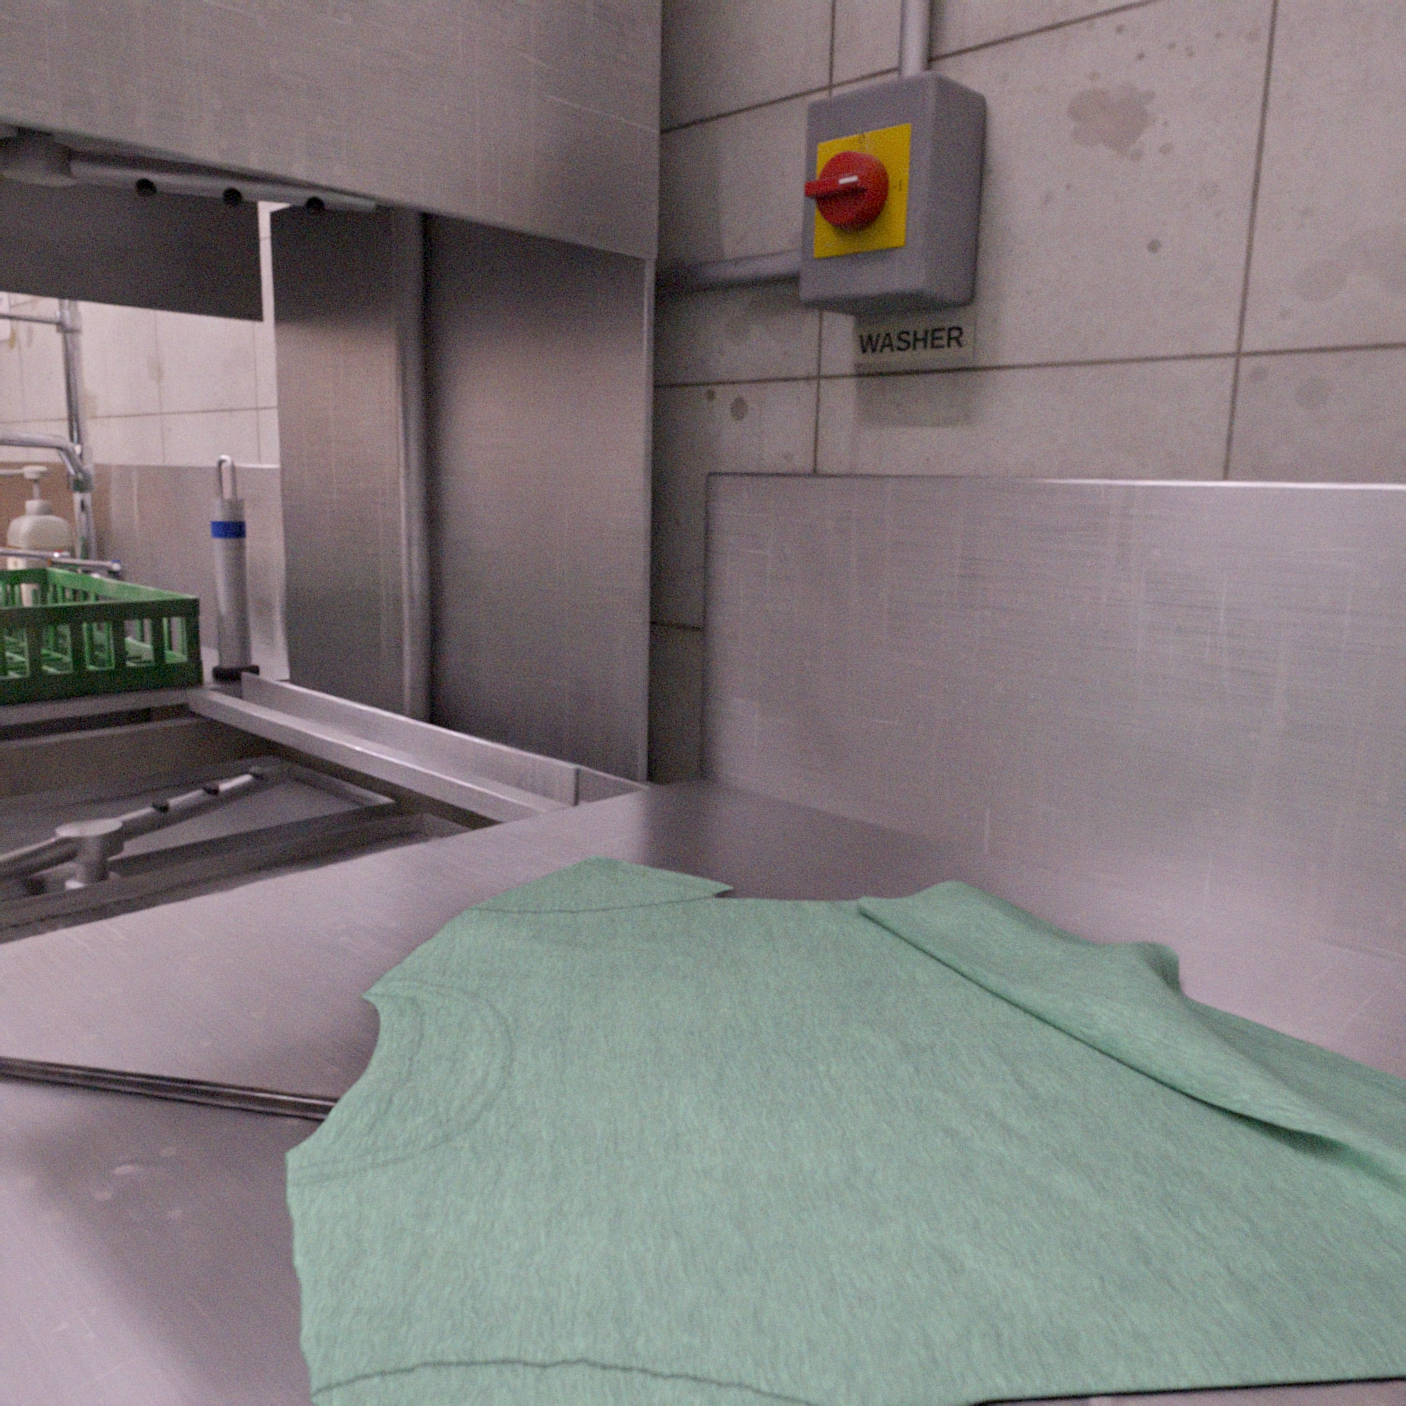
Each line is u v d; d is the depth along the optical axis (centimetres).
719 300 91.6
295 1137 42.8
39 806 116.1
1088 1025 50.4
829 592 84.4
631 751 94.8
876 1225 38.1
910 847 78.8
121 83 58.1
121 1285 34.9
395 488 114.4
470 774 95.4
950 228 72.7
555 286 94.5
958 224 73.3
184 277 121.0
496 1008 52.9
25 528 179.4
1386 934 61.5
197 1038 50.1
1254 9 62.8
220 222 122.8
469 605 108.1
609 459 92.5
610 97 80.2
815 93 83.0
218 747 129.1
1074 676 72.0
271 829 106.6
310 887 68.6
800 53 83.5
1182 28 65.5
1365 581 60.2
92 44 56.9
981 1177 40.8
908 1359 32.3
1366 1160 40.1
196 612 131.5
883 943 61.5
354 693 124.7
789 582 86.9
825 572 84.5
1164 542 67.2
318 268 119.6
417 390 106.7
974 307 76.4
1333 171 61.1
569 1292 34.6
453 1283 34.9
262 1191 39.6
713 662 93.4
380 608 119.0
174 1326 33.2
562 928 62.5
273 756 133.0
